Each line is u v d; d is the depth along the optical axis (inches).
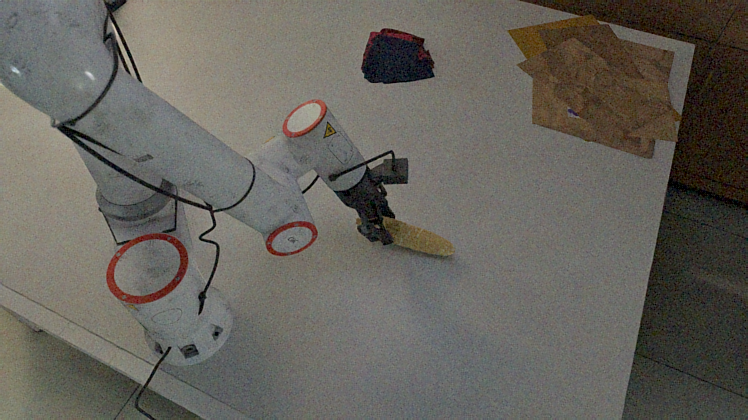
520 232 41.27
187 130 23.14
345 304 37.79
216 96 50.68
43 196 43.74
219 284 38.82
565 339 36.13
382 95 50.57
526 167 45.15
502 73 52.30
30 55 17.91
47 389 62.30
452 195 43.46
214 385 34.48
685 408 60.44
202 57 54.13
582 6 62.62
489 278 38.93
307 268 39.54
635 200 43.01
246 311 37.54
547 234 41.15
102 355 35.85
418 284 38.68
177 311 30.95
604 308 37.45
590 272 39.15
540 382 34.43
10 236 41.44
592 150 46.23
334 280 38.93
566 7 63.57
